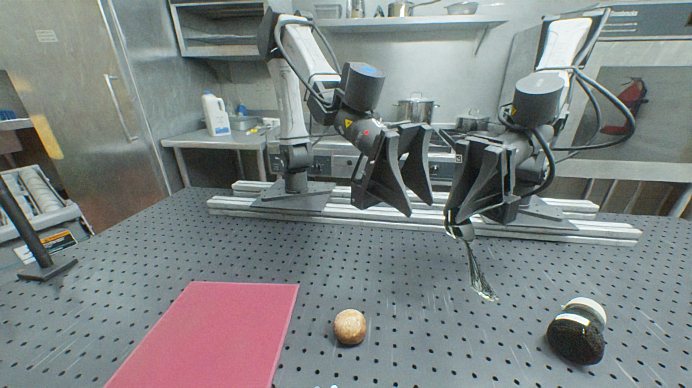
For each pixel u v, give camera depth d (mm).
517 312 415
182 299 434
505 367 335
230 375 322
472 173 418
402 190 359
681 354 351
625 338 373
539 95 344
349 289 460
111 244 585
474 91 1812
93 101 1361
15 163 2695
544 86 350
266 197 686
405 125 370
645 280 481
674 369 333
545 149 376
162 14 1473
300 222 676
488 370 332
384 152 356
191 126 1747
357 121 410
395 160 353
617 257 544
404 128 360
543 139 374
